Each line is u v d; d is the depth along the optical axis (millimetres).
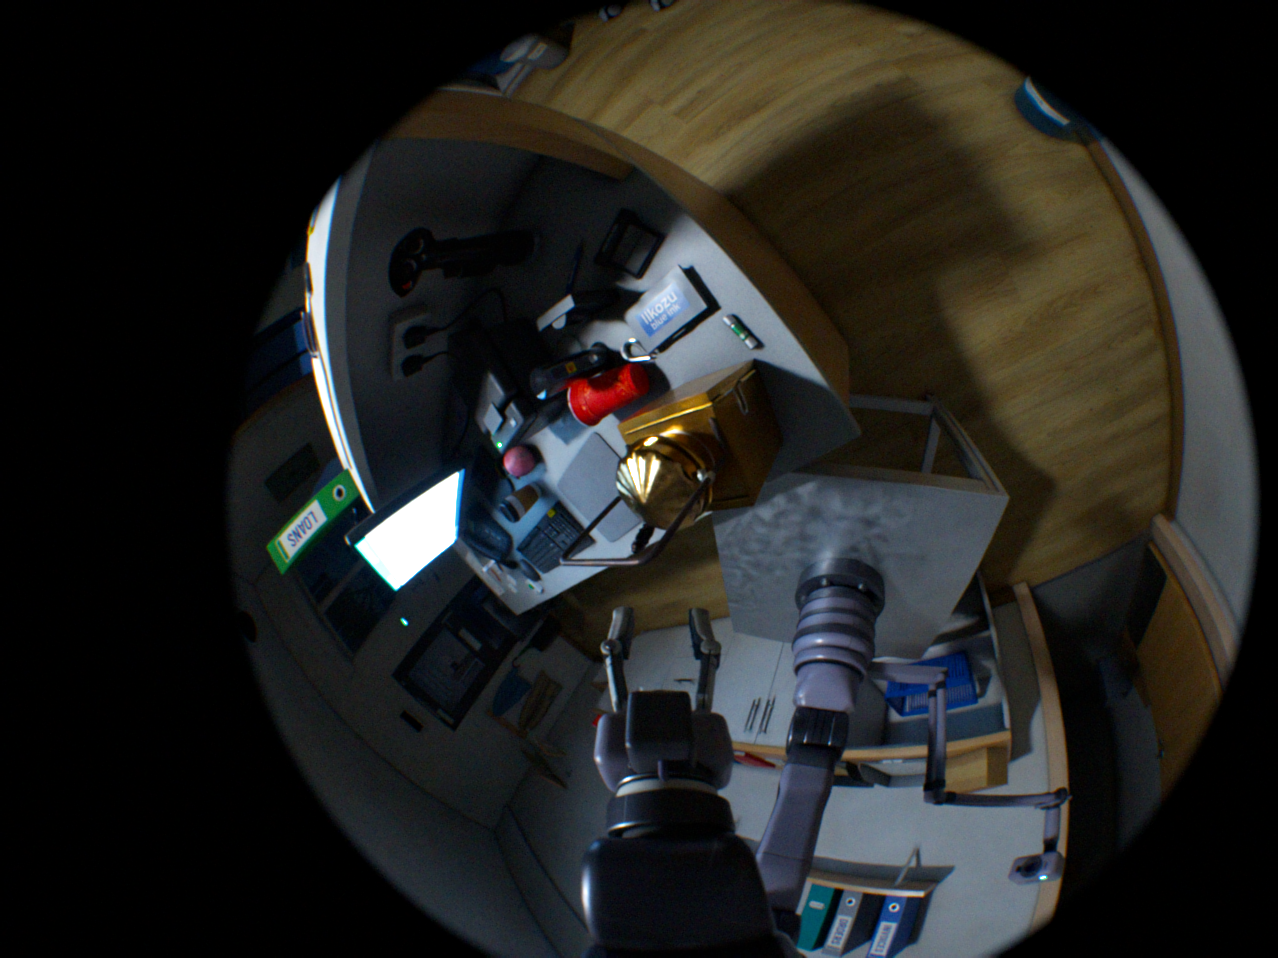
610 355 432
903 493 515
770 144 578
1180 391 343
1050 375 719
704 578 1933
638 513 283
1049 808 194
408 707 1759
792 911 127
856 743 976
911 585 630
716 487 315
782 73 354
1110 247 307
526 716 2786
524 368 405
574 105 463
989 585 1315
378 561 388
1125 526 817
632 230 294
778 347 363
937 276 712
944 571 581
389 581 496
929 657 1035
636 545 369
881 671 528
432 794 1376
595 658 3986
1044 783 494
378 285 185
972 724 915
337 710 921
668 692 100
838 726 409
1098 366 595
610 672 139
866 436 1123
